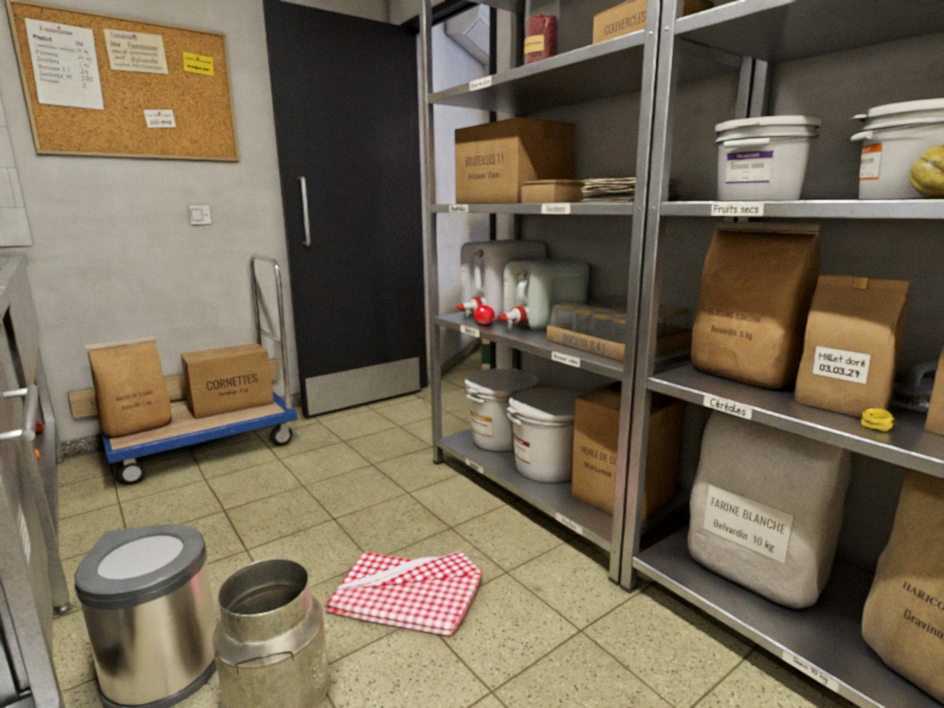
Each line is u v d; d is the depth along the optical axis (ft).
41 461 6.425
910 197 3.332
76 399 7.928
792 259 3.996
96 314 7.910
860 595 4.521
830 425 3.558
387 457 7.938
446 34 10.506
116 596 3.685
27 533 3.813
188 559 4.004
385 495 6.899
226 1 8.074
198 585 4.087
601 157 6.417
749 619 4.269
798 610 4.360
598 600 5.047
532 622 4.787
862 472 4.751
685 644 4.537
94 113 7.397
